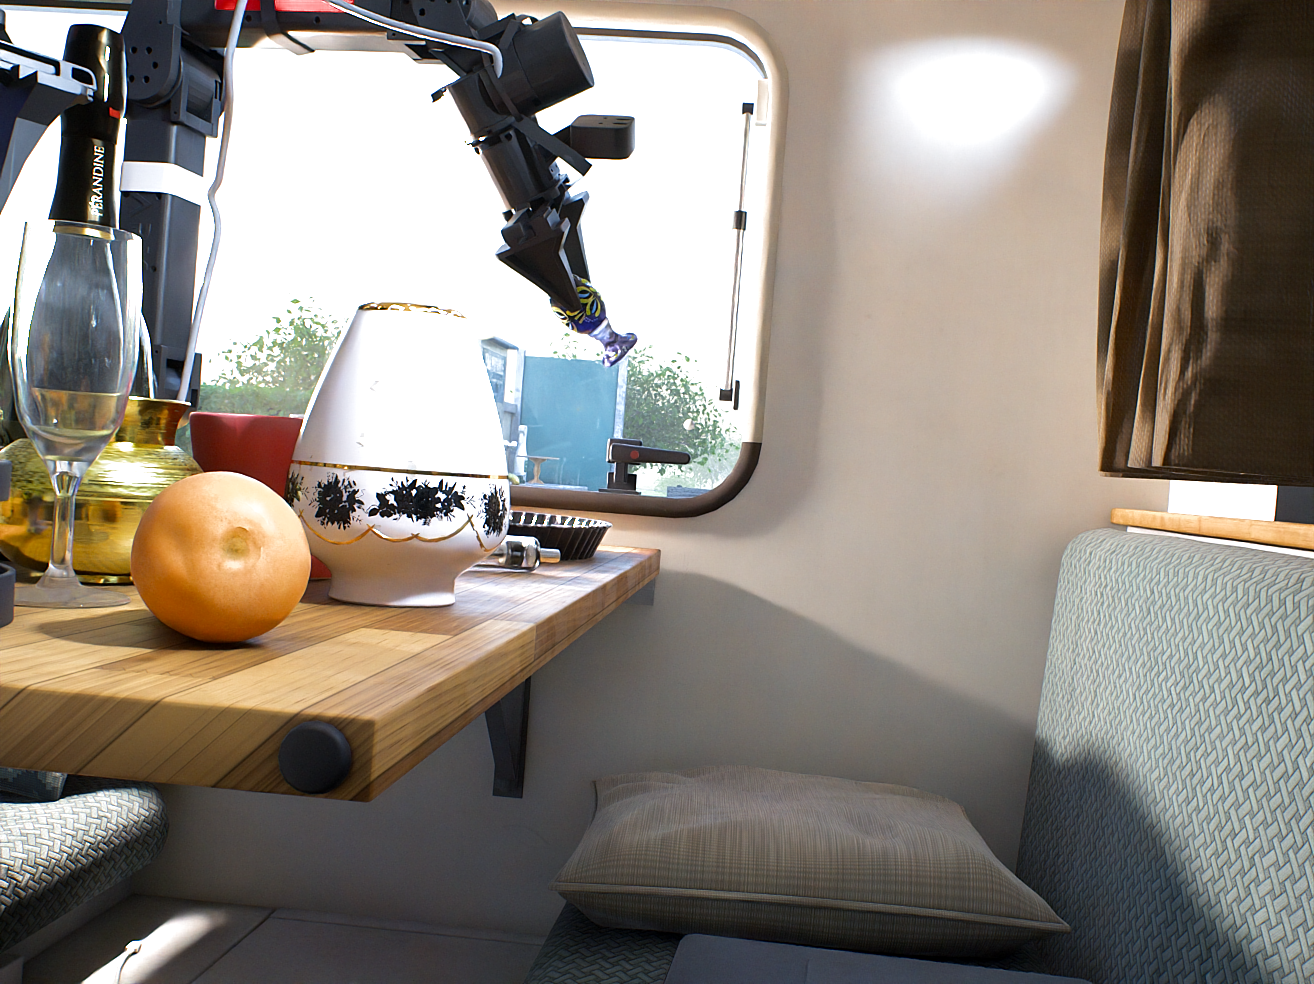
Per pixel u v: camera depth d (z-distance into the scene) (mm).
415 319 677
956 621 1339
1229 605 804
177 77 1050
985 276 1332
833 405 1345
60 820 1195
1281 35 633
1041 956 1139
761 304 1344
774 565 1352
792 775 1241
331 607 658
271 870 1397
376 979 1222
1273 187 629
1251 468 632
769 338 1346
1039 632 1333
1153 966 834
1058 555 1330
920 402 1339
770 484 1351
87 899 1215
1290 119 628
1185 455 646
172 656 478
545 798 1373
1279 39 633
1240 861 726
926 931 960
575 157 1010
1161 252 734
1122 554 1080
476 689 531
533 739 1374
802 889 964
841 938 967
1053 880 1141
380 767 404
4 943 1077
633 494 1377
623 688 1366
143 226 1062
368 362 668
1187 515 1078
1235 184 638
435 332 679
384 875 1388
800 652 1351
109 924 1310
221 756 400
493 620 656
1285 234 627
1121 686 1007
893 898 961
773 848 980
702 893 958
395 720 416
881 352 1341
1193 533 1060
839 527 1347
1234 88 641
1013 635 1335
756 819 1011
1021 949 1036
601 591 901
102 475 654
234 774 400
